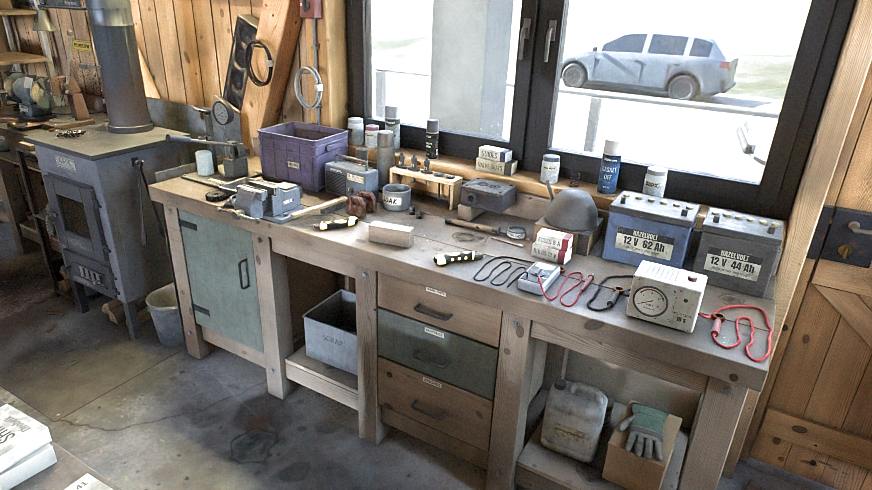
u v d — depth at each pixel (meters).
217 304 2.491
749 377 1.374
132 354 2.731
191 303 2.582
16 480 1.066
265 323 2.352
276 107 2.836
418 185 2.367
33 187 3.309
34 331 2.877
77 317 3.008
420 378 2.003
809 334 1.982
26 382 2.518
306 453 2.199
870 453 1.992
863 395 1.959
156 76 3.287
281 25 2.548
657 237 1.769
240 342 2.499
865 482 2.052
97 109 3.651
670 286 1.458
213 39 2.955
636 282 1.501
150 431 2.277
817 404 2.046
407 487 2.067
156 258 2.825
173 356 2.733
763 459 2.218
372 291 1.974
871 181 1.746
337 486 2.060
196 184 2.423
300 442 2.251
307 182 2.386
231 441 2.243
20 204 3.573
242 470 2.112
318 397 2.499
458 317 1.822
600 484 1.856
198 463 2.135
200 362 2.697
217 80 3.042
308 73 2.446
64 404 2.398
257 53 2.677
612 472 1.854
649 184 1.955
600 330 1.536
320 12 2.372
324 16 2.385
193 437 2.255
